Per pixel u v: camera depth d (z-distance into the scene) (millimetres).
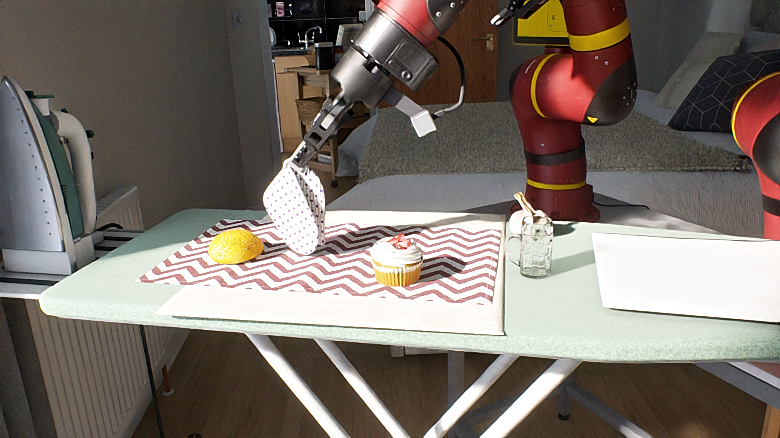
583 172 1427
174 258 884
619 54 1123
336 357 995
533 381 2124
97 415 1555
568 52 1348
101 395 1578
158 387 2167
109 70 1910
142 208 2129
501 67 4406
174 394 2133
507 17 1057
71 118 961
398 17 759
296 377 878
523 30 1432
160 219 2300
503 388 2092
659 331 641
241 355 2360
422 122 783
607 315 678
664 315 673
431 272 802
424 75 790
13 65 1400
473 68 4040
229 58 3525
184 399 2103
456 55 832
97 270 856
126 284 807
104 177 1843
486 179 2062
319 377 2198
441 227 963
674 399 1999
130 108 2062
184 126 2638
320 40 5911
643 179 2047
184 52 2683
